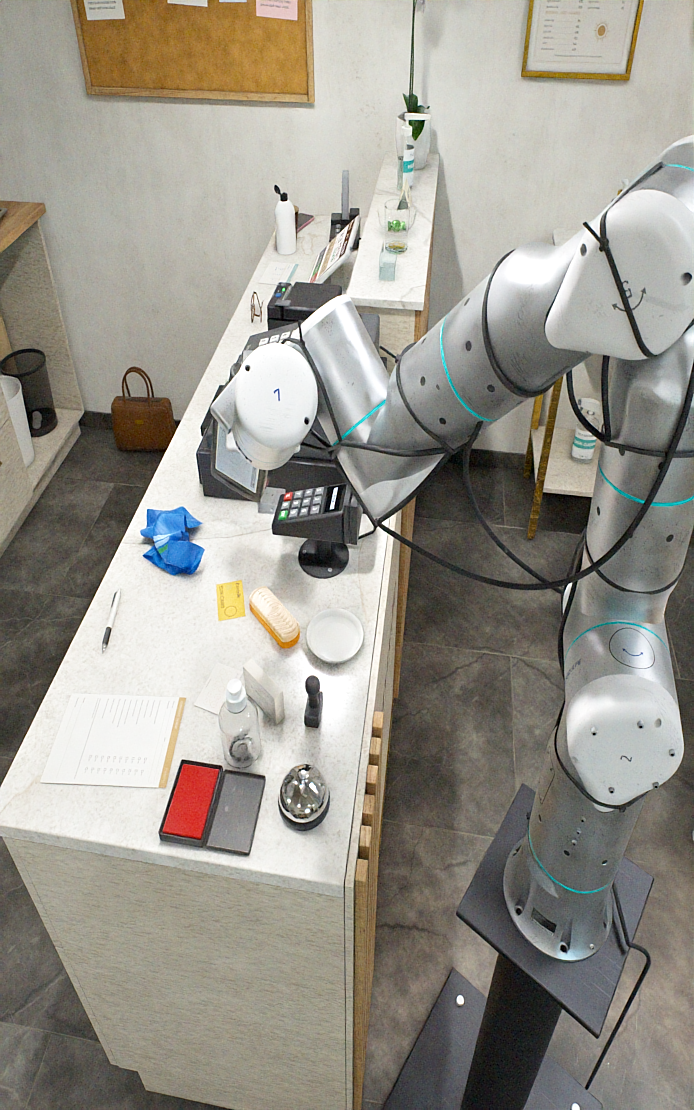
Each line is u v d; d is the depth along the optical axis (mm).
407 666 2446
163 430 3219
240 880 1033
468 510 2998
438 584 2708
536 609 2618
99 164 2758
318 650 1271
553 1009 1093
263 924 1095
